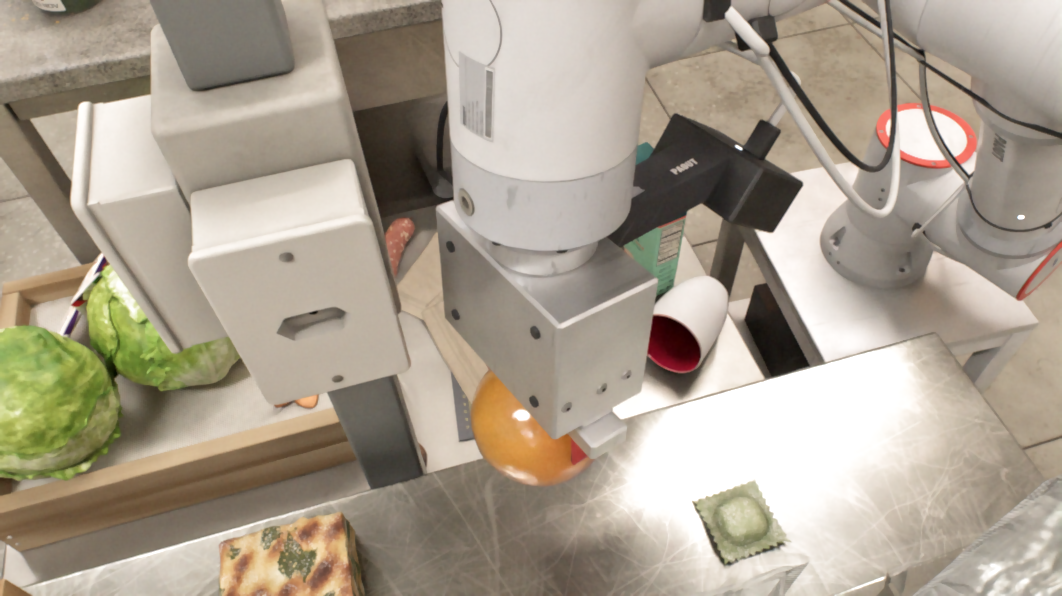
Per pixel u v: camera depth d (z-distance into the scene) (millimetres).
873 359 637
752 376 933
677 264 978
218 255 326
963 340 1056
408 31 982
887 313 1081
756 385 625
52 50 853
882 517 558
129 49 850
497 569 543
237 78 337
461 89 299
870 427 600
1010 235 861
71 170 2063
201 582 543
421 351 967
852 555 542
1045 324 1690
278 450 820
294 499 856
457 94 304
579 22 267
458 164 328
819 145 378
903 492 569
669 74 2235
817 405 613
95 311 786
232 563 514
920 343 645
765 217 420
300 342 382
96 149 370
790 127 2088
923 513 559
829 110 2124
